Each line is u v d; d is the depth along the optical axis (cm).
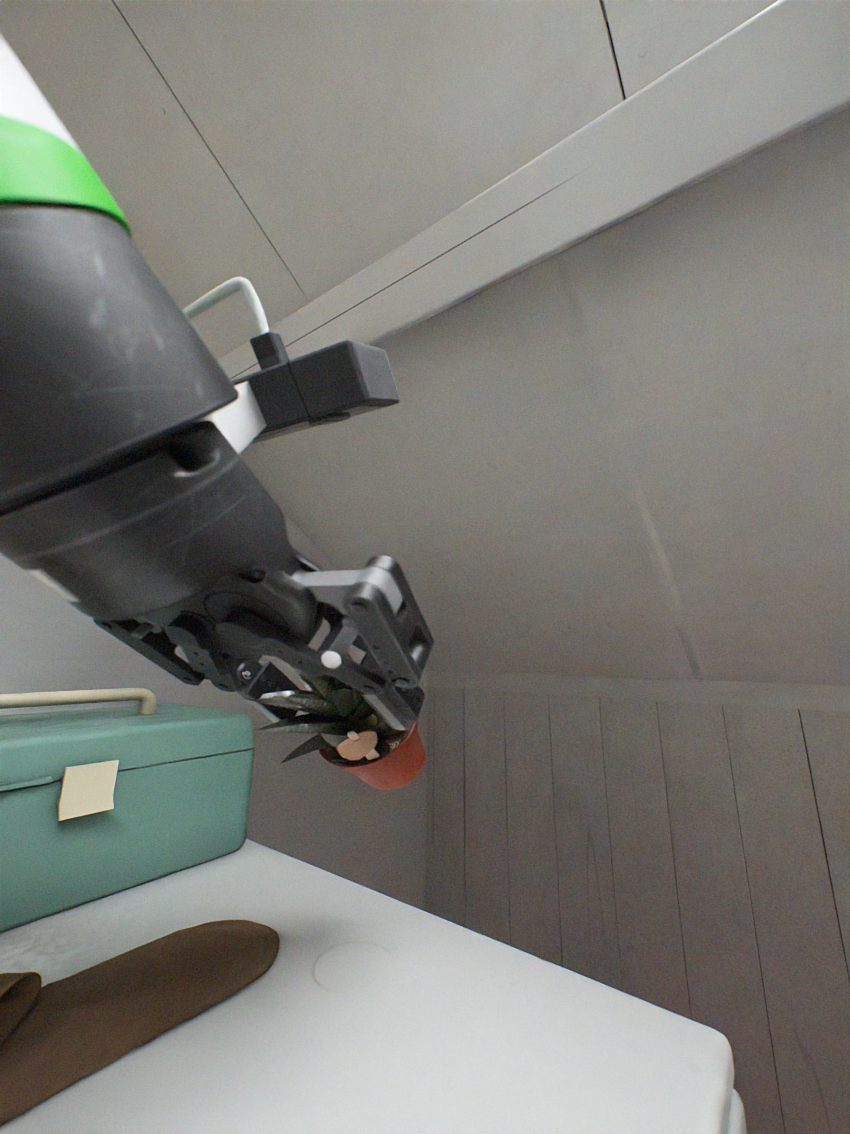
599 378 46.3
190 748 39.1
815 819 64.4
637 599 66.9
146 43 39.3
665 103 25.2
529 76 33.0
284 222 46.0
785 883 64.8
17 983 23.3
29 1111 17.8
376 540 78.1
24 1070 19.3
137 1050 20.6
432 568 78.4
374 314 39.4
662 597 65.0
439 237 33.5
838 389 40.1
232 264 51.1
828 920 61.6
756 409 43.5
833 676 64.5
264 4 35.0
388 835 89.9
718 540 55.1
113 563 12.2
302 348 44.3
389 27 33.6
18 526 11.2
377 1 32.9
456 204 40.0
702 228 35.6
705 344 41.1
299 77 37.4
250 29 36.3
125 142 45.7
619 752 80.6
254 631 15.8
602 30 30.3
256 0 35.0
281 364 17.6
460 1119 17.7
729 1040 64.5
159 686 61.1
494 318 45.7
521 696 93.1
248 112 40.3
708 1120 17.8
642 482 53.0
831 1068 58.5
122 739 35.5
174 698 62.3
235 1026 22.0
